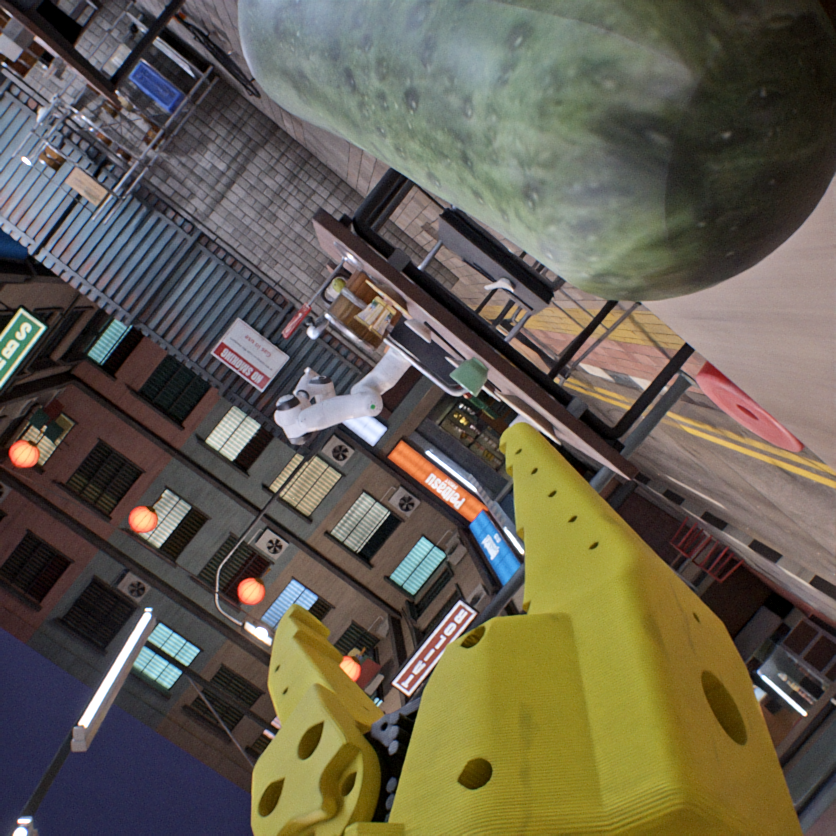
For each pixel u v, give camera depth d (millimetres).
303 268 7199
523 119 110
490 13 116
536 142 109
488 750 100
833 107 107
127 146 6906
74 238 7097
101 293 7153
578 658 108
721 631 124
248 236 7113
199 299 7258
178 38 6616
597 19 101
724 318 285
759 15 99
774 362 289
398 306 1503
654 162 104
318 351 7429
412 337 2755
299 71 165
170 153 6948
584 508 136
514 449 166
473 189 132
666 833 90
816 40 103
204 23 5218
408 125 139
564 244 117
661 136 102
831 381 264
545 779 96
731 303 266
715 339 315
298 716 136
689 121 101
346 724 127
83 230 7095
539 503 146
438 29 124
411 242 7257
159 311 7240
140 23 6403
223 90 6916
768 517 6855
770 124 102
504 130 115
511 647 111
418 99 132
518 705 104
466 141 125
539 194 113
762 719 116
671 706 96
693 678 105
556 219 114
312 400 7491
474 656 111
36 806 2777
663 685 98
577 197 109
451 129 128
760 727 113
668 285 120
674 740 92
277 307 7319
